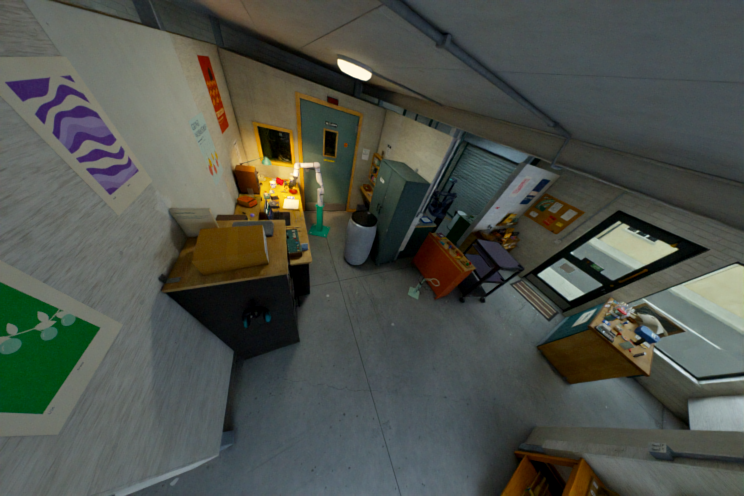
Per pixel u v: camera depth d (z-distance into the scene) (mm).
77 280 489
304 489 1259
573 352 2449
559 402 2272
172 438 749
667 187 878
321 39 1071
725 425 2024
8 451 350
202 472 1194
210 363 1102
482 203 4936
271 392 1577
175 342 827
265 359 1737
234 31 2757
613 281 3142
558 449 1478
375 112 2983
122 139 671
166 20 2473
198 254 827
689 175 827
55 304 439
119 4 2271
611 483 1226
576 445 1424
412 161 2554
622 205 2883
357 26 637
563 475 1464
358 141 3197
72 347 462
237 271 939
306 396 1624
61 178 479
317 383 1715
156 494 1095
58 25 510
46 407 405
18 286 385
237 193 2063
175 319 844
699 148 552
